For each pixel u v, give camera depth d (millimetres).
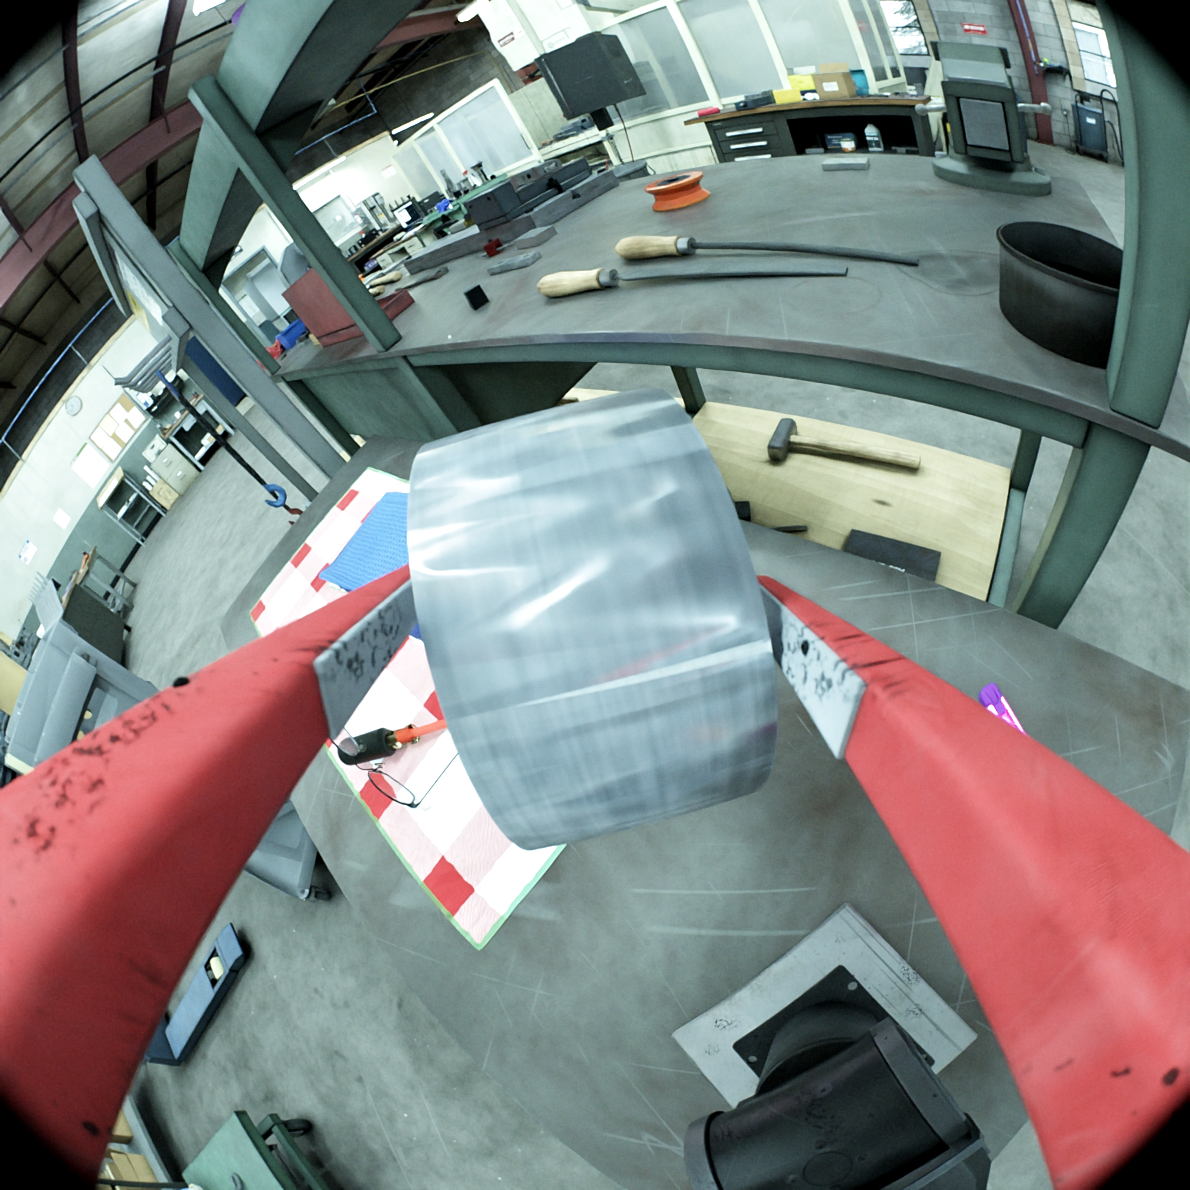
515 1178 565
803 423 1216
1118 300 137
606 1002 248
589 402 108
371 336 708
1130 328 127
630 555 82
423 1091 767
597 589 81
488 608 81
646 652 81
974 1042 140
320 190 5858
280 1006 1013
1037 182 317
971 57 248
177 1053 873
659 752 85
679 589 81
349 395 1240
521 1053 239
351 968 1042
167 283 528
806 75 1865
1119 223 1412
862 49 1659
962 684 270
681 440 89
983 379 231
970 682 268
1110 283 182
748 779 96
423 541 85
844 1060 98
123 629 3530
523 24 2836
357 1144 667
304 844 1175
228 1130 503
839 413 1471
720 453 1273
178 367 1146
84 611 3003
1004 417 255
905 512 950
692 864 284
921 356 255
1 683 950
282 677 50
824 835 261
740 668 82
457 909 321
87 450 4727
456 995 279
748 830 283
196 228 761
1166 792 150
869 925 210
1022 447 776
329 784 441
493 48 5975
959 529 871
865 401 1454
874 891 228
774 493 1127
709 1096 186
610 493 85
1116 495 213
